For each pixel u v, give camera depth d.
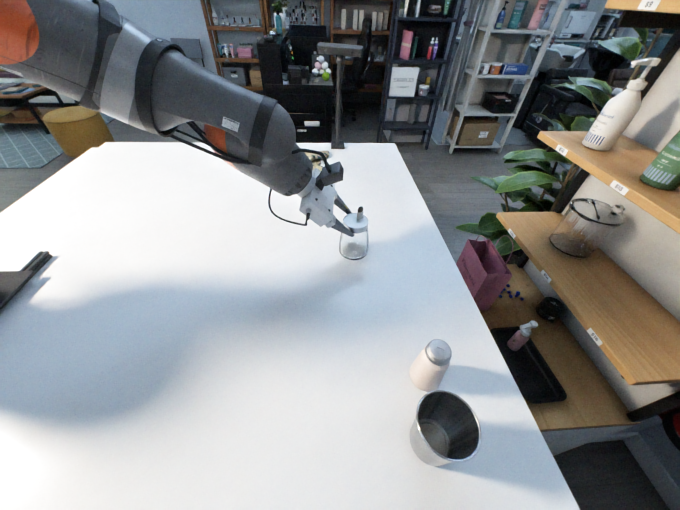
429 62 2.760
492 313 1.034
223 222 0.833
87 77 0.354
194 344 0.550
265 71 2.523
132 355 0.530
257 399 0.480
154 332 0.566
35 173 2.722
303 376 0.511
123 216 0.841
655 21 0.616
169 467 0.410
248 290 0.651
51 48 0.323
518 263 1.211
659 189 0.574
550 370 0.857
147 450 0.424
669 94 0.693
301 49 2.835
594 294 0.737
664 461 1.077
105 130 2.963
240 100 0.425
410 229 0.835
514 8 2.559
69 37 0.327
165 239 0.771
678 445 0.810
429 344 0.448
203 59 4.185
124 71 0.365
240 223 0.832
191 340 0.556
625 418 0.787
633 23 0.616
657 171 0.566
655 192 0.565
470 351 0.556
